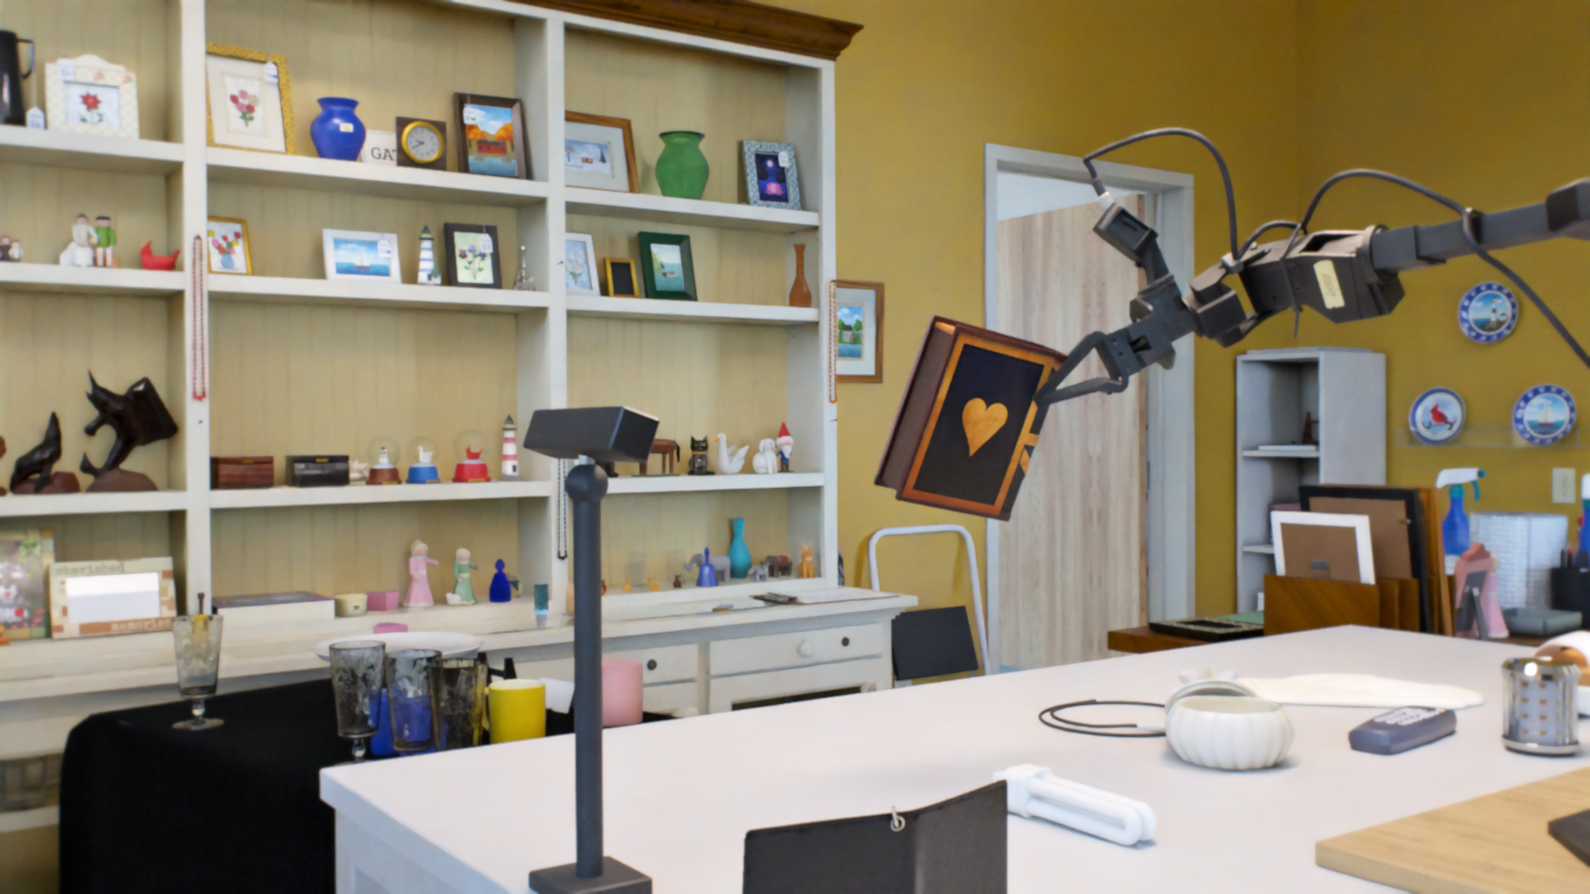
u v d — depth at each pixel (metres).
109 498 2.843
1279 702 1.522
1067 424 5.543
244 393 3.192
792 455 3.955
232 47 3.121
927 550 4.404
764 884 0.781
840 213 4.198
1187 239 5.109
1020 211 6.694
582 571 0.913
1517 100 4.825
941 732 1.399
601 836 0.920
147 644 2.886
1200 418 5.176
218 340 3.159
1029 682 1.668
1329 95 5.392
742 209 3.760
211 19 3.147
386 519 3.385
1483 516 2.738
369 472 3.228
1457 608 2.373
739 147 3.972
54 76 2.881
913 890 0.813
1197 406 5.165
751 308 3.779
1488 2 4.900
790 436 3.949
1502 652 1.863
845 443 4.213
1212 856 0.992
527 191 3.374
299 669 2.782
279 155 3.035
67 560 2.983
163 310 3.091
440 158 3.296
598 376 3.716
